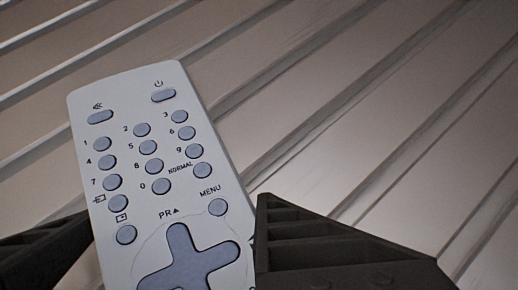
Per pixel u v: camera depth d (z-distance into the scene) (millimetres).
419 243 143
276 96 184
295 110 179
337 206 152
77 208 159
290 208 117
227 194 131
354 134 171
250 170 163
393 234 145
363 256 88
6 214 152
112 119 150
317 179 158
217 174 135
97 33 212
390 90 185
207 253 118
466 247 153
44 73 196
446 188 155
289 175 160
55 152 168
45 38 211
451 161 162
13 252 101
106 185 133
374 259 86
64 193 157
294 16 218
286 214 115
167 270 116
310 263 88
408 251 77
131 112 152
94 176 136
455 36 206
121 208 128
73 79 193
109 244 121
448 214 149
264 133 172
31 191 158
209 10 222
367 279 67
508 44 204
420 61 196
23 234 115
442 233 145
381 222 147
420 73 191
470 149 165
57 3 228
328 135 171
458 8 234
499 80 188
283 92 186
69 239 117
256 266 76
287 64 207
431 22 215
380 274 67
